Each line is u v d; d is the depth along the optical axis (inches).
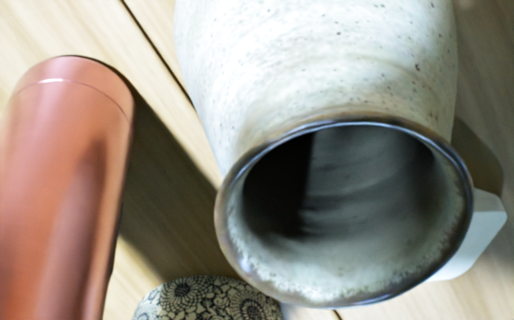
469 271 14.16
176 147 12.27
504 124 12.13
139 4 10.74
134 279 14.08
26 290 7.49
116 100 10.81
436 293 14.50
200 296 13.61
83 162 9.36
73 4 10.71
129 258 13.74
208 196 12.90
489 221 12.72
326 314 14.77
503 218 12.86
